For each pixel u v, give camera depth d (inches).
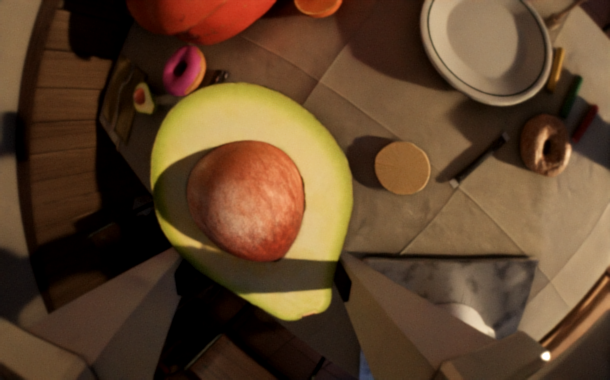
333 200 3.25
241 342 26.99
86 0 12.31
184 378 72.79
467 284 12.56
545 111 9.82
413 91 12.20
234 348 25.94
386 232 14.18
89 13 13.65
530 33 8.59
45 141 17.29
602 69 7.46
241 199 2.36
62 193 23.15
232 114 2.47
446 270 12.84
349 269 3.65
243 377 24.00
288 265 3.62
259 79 14.76
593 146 8.88
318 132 2.78
